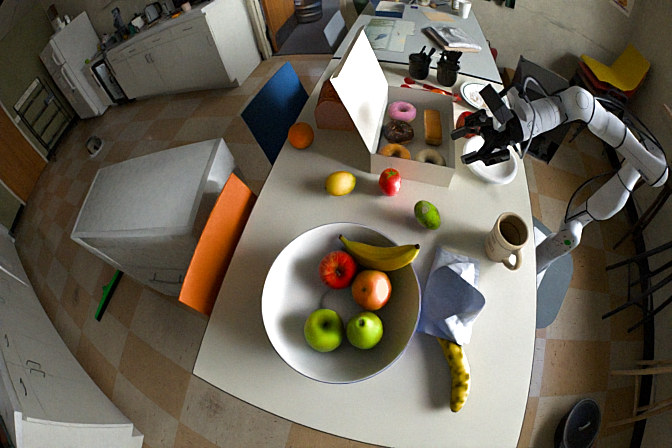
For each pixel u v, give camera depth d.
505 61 1.820
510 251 0.478
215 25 1.717
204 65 2.035
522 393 0.394
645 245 1.000
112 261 0.897
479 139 0.690
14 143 1.838
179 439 0.950
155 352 1.196
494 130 0.473
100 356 1.171
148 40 1.774
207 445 0.945
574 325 1.019
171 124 2.212
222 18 1.758
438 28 1.140
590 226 1.271
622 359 0.815
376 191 0.663
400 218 0.621
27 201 2.376
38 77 1.947
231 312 0.551
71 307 1.358
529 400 0.899
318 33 2.770
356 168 0.704
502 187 0.633
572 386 0.862
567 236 0.664
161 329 1.264
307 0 2.692
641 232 1.028
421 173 0.635
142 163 0.816
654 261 0.874
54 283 1.485
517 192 0.621
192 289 0.541
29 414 0.277
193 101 2.351
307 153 0.749
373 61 0.669
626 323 0.911
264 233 0.638
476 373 0.437
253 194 0.733
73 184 2.135
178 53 1.922
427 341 0.484
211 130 2.037
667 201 0.768
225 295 0.571
